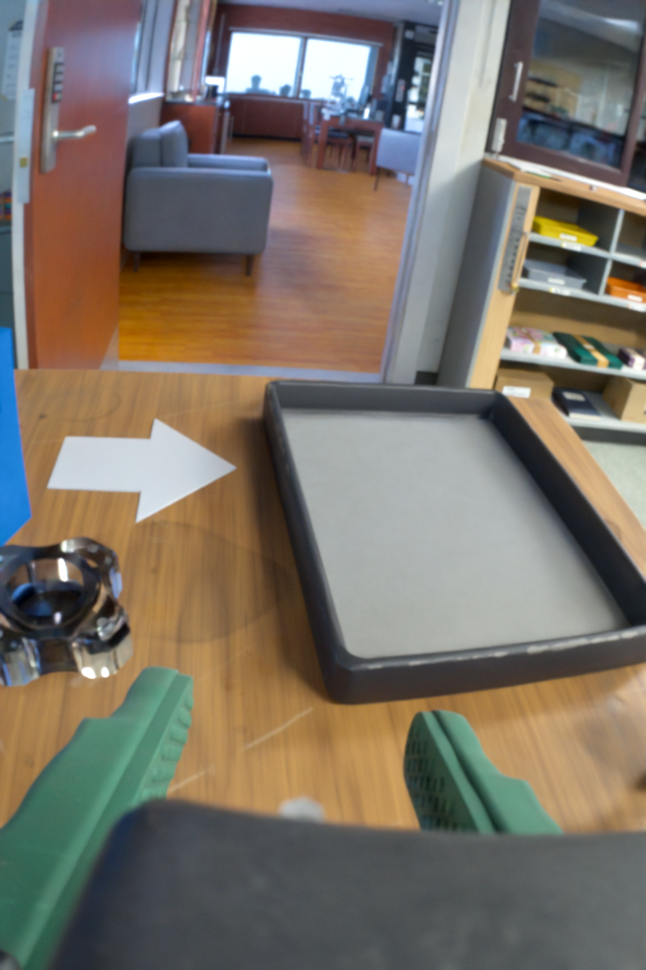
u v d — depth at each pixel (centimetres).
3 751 27.5
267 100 967.4
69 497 44.1
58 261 128.7
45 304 122.8
